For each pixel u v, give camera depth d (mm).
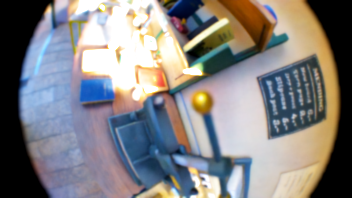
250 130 378
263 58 275
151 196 319
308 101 115
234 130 446
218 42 277
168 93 672
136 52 531
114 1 407
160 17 320
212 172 122
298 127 161
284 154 210
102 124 308
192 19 478
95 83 303
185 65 277
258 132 344
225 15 328
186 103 667
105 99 331
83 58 254
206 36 232
